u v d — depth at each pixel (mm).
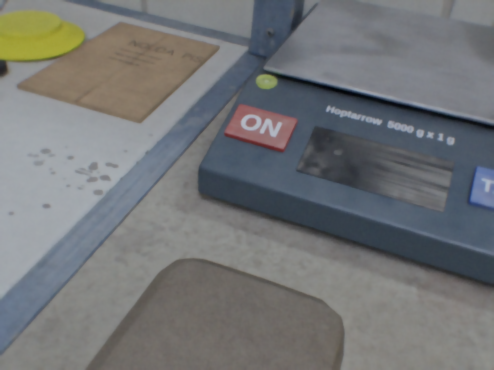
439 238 335
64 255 346
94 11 658
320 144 380
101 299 320
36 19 574
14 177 401
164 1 659
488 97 406
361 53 452
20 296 318
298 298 232
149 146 447
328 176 363
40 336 297
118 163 425
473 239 333
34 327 301
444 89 412
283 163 372
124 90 507
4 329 300
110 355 200
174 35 615
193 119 488
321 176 363
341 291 340
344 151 375
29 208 376
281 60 429
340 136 383
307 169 367
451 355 309
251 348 207
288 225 384
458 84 420
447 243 334
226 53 599
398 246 349
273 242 369
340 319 230
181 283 230
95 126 463
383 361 302
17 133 445
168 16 669
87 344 295
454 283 353
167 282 230
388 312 330
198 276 235
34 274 332
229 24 645
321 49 452
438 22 521
